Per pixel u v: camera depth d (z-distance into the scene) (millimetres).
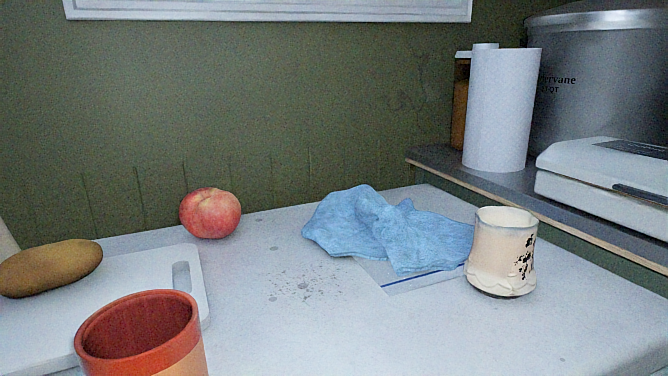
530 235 435
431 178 940
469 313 440
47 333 399
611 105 720
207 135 782
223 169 816
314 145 879
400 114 943
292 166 874
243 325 429
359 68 866
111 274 504
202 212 582
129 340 317
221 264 553
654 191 471
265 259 564
